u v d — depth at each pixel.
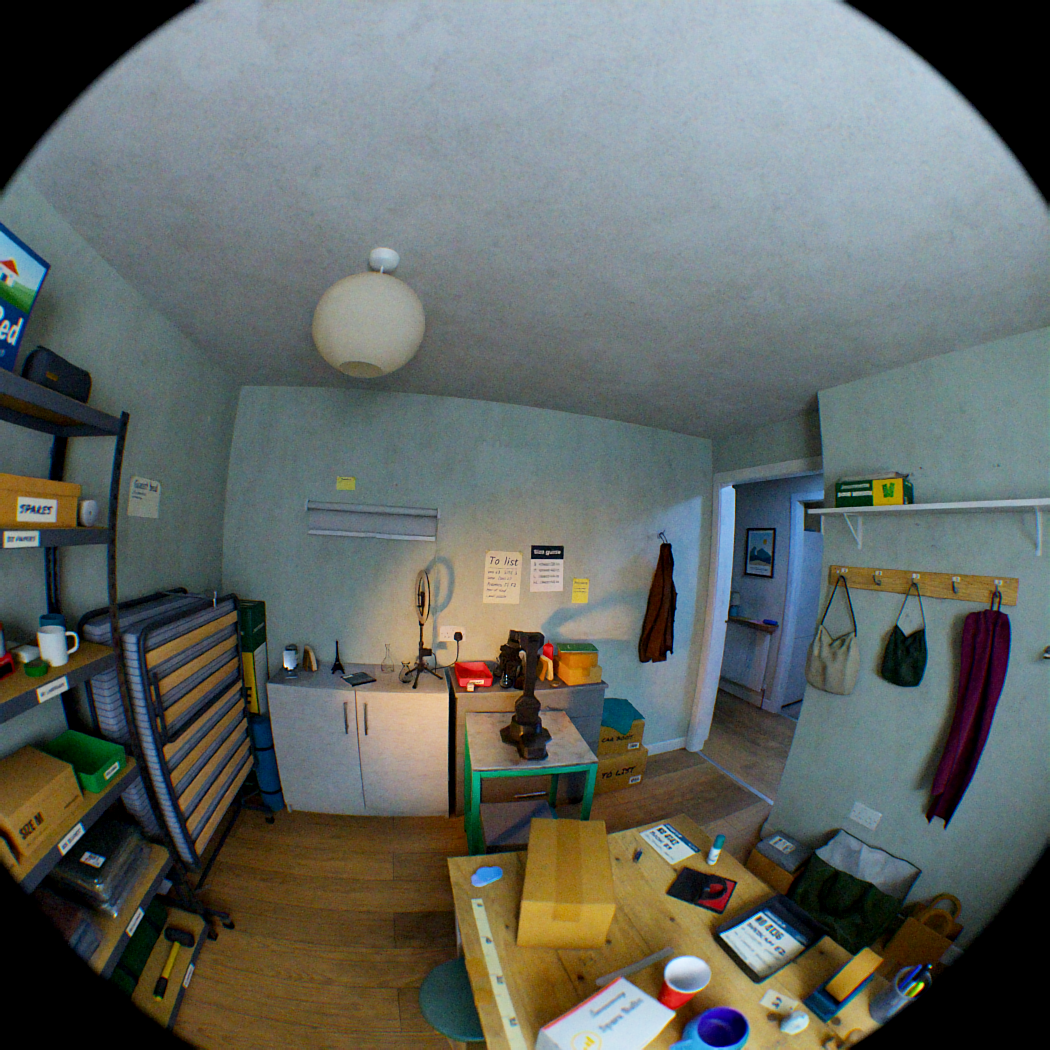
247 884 0.950
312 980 0.607
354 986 0.635
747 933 0.436
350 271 0.962
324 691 1.585
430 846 1.497
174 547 1.322
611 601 2.395
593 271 0.966
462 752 1.757
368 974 0.704
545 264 0.953
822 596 1.452
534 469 2.272
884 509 1.031
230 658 1.325
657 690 2.491
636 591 2.441
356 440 2.016
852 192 0.440
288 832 1.365
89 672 0.524
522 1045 0.252
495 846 1.305
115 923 0.275
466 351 1.558
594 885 0.528
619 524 2.411
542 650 2.279
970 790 0.557
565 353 1.532
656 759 2.413
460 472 2.164
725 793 1.903
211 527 1.673
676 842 0.795
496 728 1.544
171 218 0.550
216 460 1.670
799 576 3.015
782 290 0.869
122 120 0.209
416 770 1.684
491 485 2.208
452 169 0.606
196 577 1.521
